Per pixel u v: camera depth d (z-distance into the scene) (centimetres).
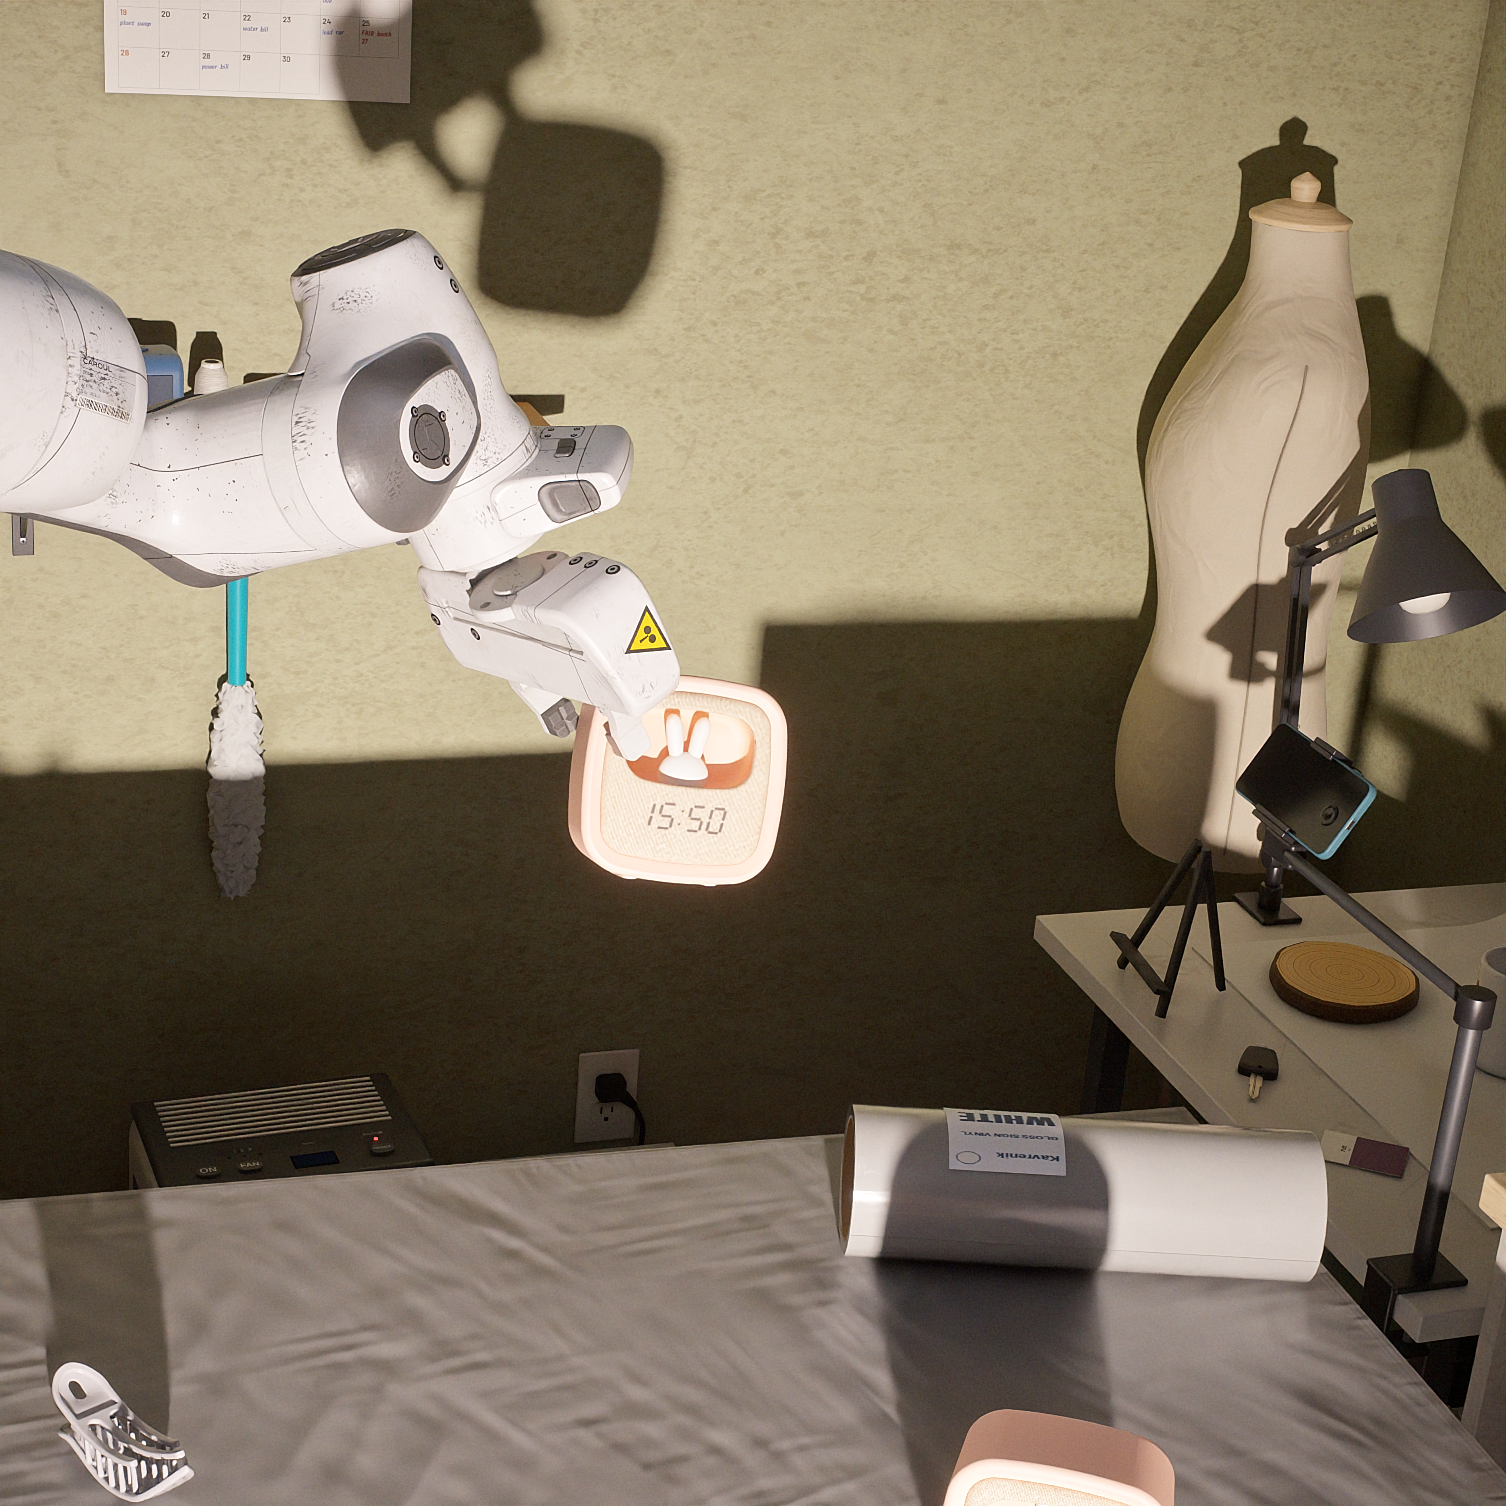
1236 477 253.6
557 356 260.3
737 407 268.4
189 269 245.7
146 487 131.0
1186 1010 238.1
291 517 130.7
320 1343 158.0
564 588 140.8
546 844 280.3
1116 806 301.9
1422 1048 234.2
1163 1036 232.9
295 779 268.3
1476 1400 188.6
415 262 134.6
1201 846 236.4
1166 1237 167.7
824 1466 150.8
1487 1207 181.9
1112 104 269.0
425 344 133.4
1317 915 260.3
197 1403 151.5
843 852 292.5
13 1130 273.1
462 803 275.4
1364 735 308.2
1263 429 250.3
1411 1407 160.9
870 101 260.7
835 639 282.1
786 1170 181.3
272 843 270.2
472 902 280.1
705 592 275.1
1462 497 287.2
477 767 274.3
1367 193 282.3
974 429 278.0
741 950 293.1
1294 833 213.5
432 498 131.3
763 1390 157.2
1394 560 228.4
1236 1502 150.7
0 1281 161.3
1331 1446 156.5
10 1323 157.3
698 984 293.0
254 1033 277.7
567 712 153.4
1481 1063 230.5
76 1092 273.7
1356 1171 213.2
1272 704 264.0
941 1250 168.2
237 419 131.3
